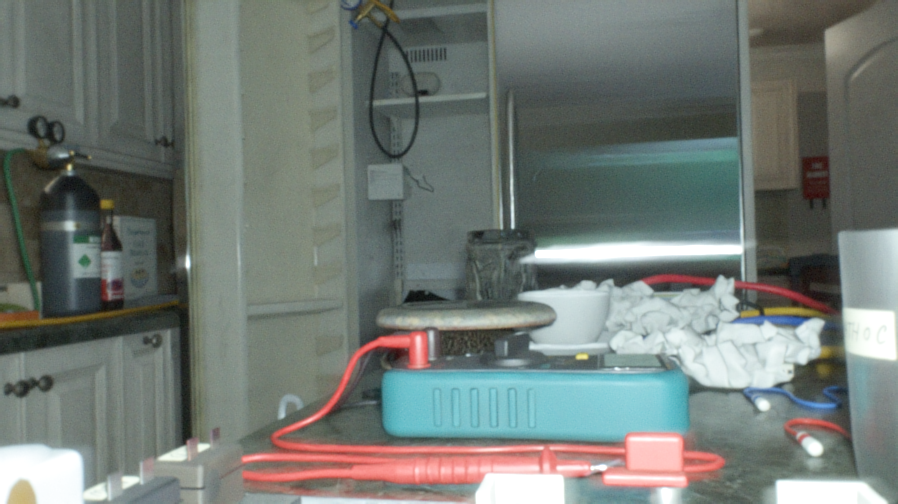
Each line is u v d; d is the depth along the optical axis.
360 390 0.637
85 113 2.154
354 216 2.430
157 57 2.517
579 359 0.485
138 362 1.813
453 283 2.802
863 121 3.402
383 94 2.784
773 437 0.436
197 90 1.981
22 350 1.402
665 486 0.261
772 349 0.591
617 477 0.261
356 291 2.427
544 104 2.253
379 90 2.734
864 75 3.388
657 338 0.654
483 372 0.451
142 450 1.812
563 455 0.409
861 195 3.427
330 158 2.218
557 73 2.246
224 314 1.949
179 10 1.966
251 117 2.111
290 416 0.535
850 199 3.510
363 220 2.504
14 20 1.913
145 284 2.471
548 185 2.249
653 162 2.193
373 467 0.362
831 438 0.430
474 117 2.803
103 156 2.224
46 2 2.013
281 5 2.200
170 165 2.566
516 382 0.442
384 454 0.422
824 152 5.310
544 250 2.251
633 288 1.039
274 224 2.159
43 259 1.836
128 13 2.365
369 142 2.596
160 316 1.846
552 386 0.436
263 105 2.143
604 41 2.221
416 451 0.420
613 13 2.217
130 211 2.913
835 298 2.734
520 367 0.456
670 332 0.628
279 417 0.614
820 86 5.317
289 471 0.393
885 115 3.264
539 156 2.255
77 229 1.836
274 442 0.449
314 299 2.218
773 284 4.829
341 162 2.206
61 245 1.823
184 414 1.969
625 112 2.209
